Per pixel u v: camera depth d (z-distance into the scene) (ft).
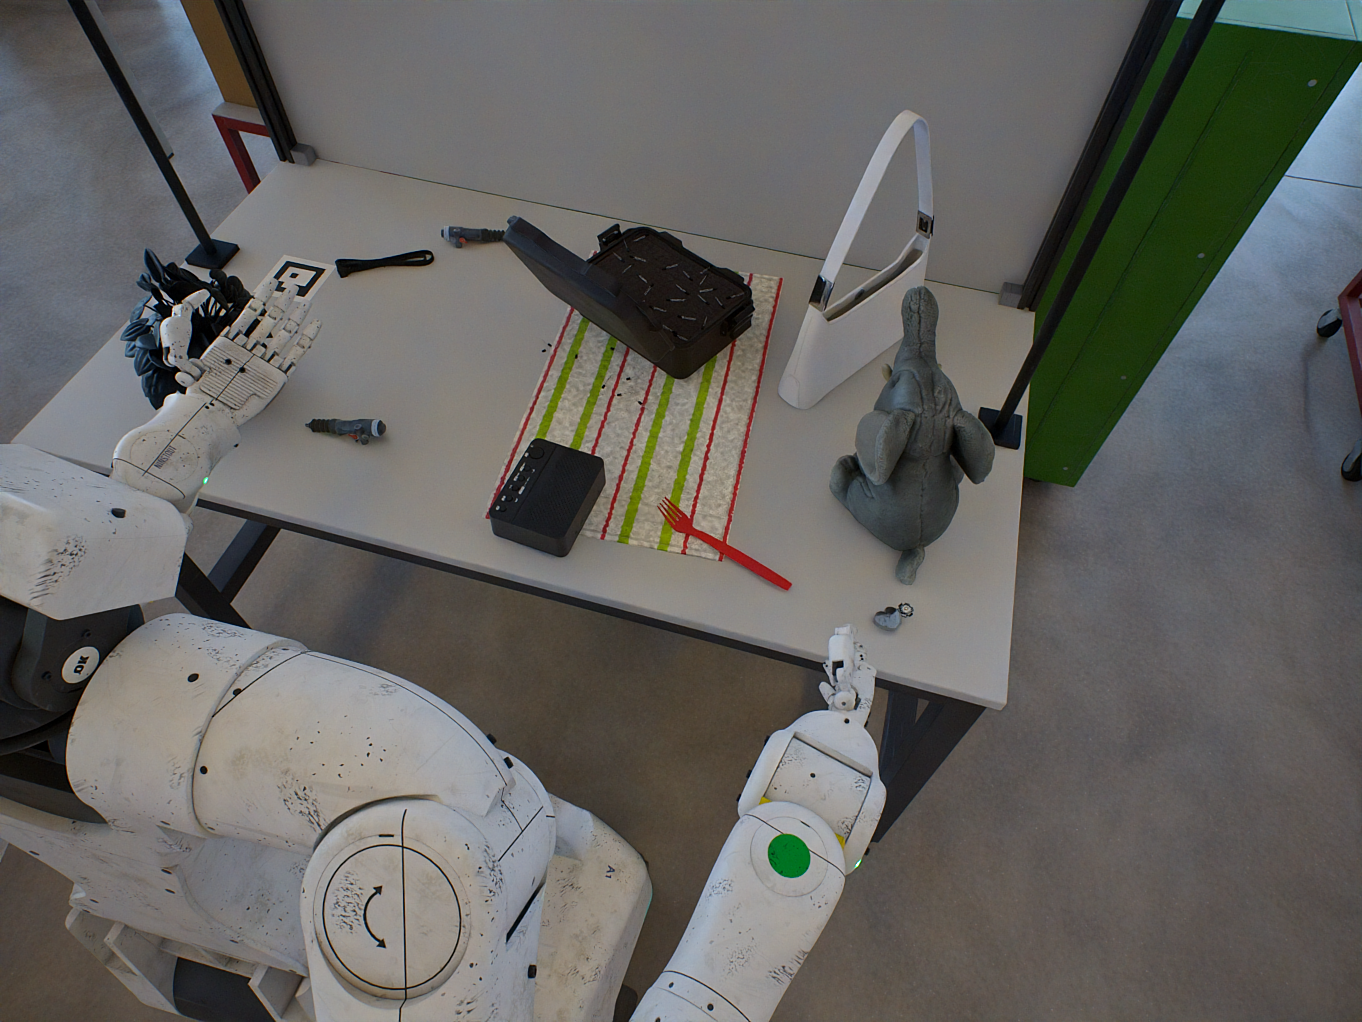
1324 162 9.408
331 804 1.285
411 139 4.906
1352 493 6.840
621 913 3.860
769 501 3.818
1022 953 4.914
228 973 2.359
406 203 4.985
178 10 10.825
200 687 1.336
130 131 9.334
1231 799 5.440
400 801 1.293
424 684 5.772
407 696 1.403
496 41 4.288
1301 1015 4.777
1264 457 7.035
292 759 1.296
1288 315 8.011
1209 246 4.781
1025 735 5.648
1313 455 7.056
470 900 1.240
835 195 4.438
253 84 4.797
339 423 3.937
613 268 4.321
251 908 1.975
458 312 4.474
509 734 5.585
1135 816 5.366
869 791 2.097
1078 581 6.329
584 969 3.722
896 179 4.275
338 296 4.525
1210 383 7.500
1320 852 5.270
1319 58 3.955
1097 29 3.524
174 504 2.721
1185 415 7.282
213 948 2.098
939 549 3.689
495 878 1.268
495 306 4.506
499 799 1.397
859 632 3.454
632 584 3.562
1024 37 3.619
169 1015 4.673
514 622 6.049
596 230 4.880
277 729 1.312
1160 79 4.199
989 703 3.325
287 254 4.707
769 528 3.735
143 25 10.597
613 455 3.934
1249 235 8.676
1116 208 3.045
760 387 4.194
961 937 4.954
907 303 3.347
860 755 2.260
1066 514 6.673
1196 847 5.268
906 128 3.273
